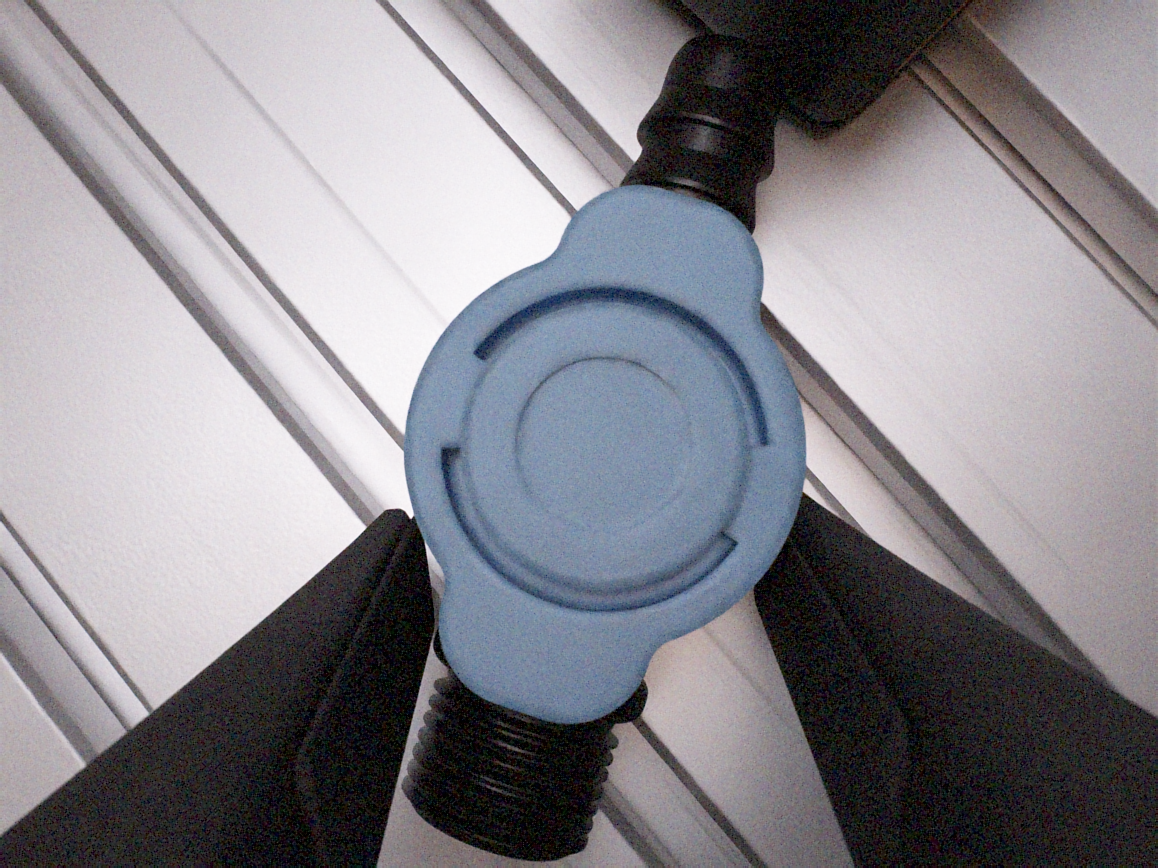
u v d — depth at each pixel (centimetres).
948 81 13.6
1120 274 13.2
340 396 13.5
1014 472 11.8
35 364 12.4
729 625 11.7
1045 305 12.0
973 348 12.0
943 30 12.8
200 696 6.7
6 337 12.5
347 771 6.9
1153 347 11.9
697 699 11.7
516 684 8.0
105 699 13.1
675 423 7.9
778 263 12.2
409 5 14.0
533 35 12.7
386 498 13.3
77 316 12.5
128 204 13.7
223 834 5.4
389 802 8.1
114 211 12.7
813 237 12.2
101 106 14.1
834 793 7.6
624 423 7.9
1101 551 11.7
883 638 6.9
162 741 6.2
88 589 12.1
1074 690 5.9
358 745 7.2
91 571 12.1
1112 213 12.6
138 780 5.7
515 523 7.9
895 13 9.2
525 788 9.4
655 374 8.0
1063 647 11.7
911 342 12.0
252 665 7.1
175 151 12.7
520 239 12.4
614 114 12.5
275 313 13.6
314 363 13.5
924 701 6.1
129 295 12.5
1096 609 11.6
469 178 12.5
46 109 13.6
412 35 12.8
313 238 12.5
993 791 5.2
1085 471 11.8
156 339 12.4
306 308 12.4
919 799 5.8
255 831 5.6
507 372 8.0
